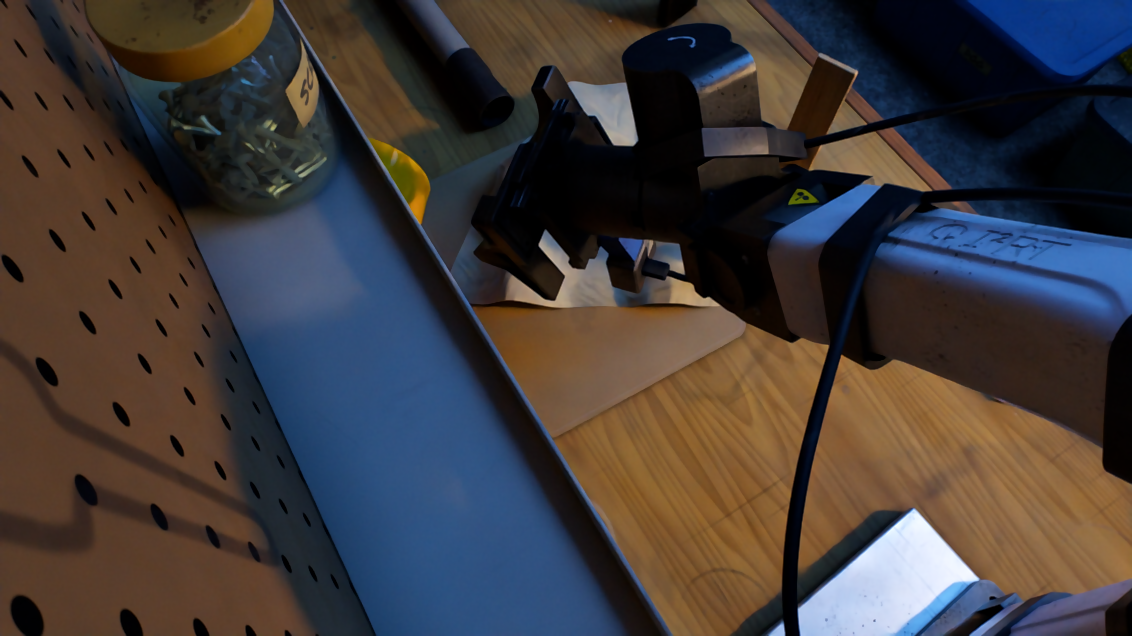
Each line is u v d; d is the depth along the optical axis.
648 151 0.397
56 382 0.139
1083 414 0.230
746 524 0.586
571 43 0.800
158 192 0.335
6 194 0.163
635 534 0.583
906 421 0.621
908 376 0.638
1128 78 1.579
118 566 0.125
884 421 0.621
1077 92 0.329
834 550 0.577
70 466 0.127
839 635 0.537
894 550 0.562
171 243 0.303
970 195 0.279
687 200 0.415
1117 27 1.651
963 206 0.710
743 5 0.822
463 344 0.332
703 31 0.388
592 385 0.632
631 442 0.614
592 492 0.597
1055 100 1.832
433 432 0.315
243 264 0.350
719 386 0.634
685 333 0.652
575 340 0.649
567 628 0.282
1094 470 0.603
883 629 0.539
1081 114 1.893
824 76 0.442
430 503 0.302
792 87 0.773
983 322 0.252
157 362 0.203
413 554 0.294
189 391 0.218
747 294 0.362
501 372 0.326
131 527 0.137
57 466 0.123
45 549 0.107
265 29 0.288
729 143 0.367
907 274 0.276
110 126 0.310
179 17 0.273
